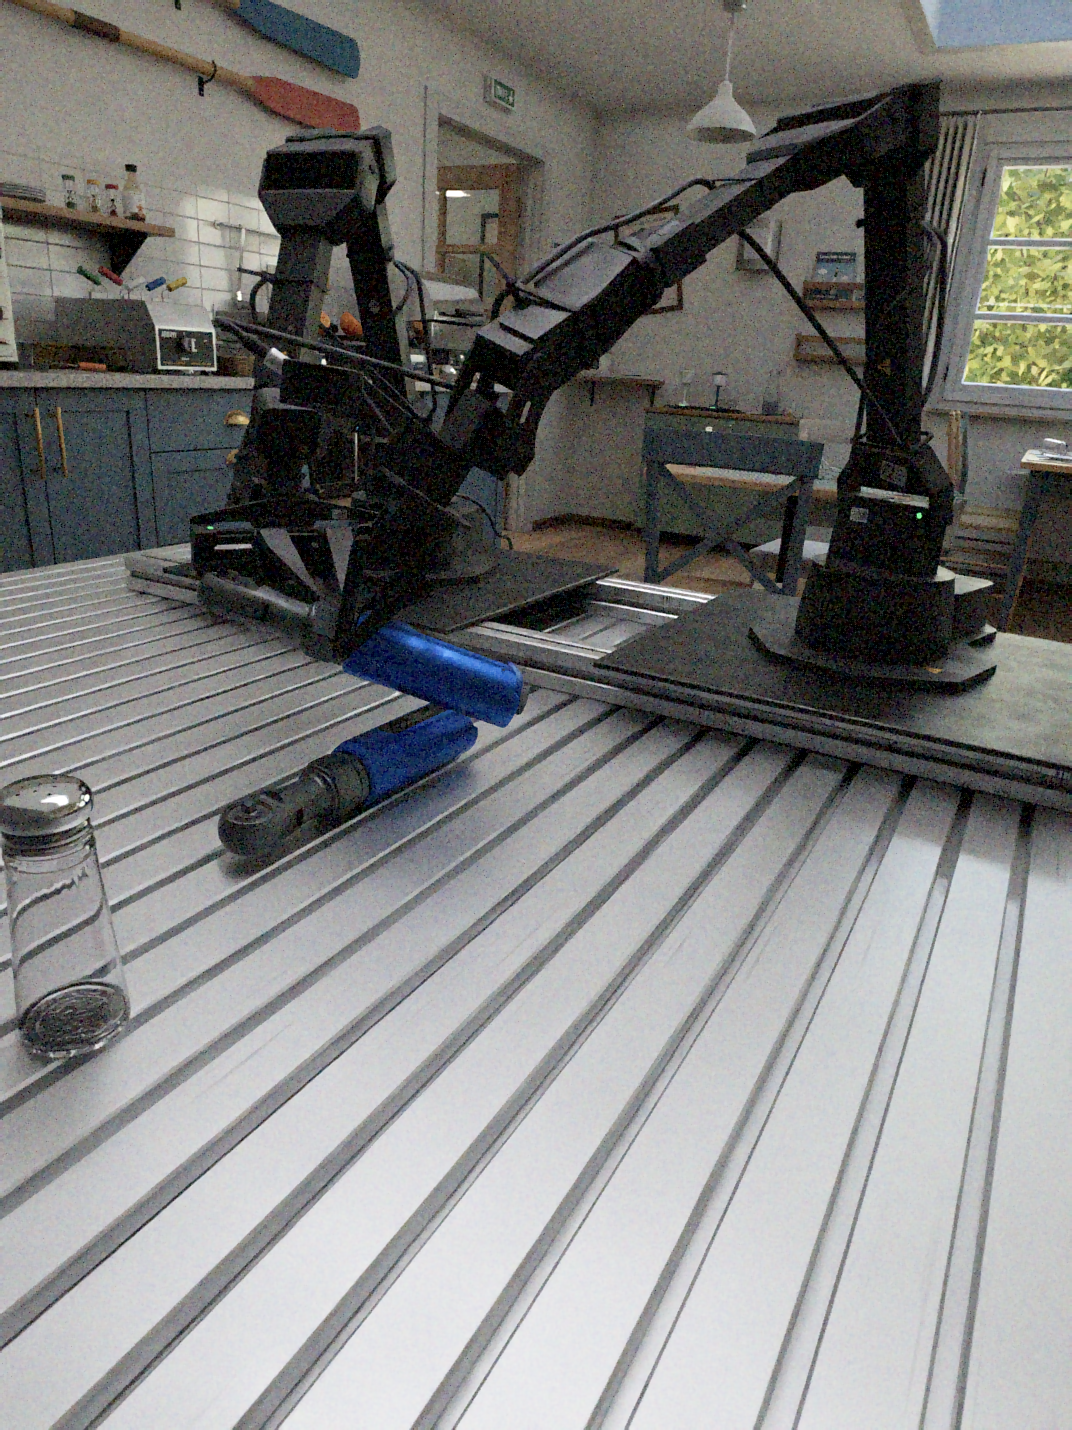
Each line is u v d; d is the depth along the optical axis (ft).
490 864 1.781
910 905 1.729
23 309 9.000
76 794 1.155
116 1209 1.016
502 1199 1.063
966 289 15.841
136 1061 1.232
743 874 1.803
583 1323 0.927
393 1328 0.910
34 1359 0.856
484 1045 1.305
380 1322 0.915
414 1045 1.296
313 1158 1.101
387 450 1.828
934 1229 1.056
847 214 16.402
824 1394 0.872
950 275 15.505
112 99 9.323
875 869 1.933
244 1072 1.226
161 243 10.183
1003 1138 1.193
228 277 11.091
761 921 1.721
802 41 13.435
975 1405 0.868
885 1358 0.909
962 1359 0.928
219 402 8.850
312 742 2.287
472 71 14.298
